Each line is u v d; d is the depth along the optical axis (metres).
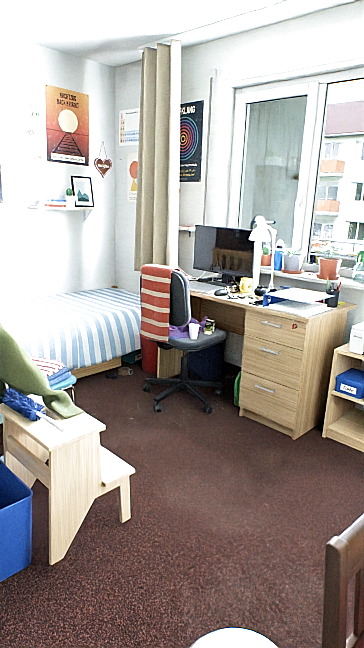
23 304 3.396
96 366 3.339
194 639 1.376
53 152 3.741
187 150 3.547
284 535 1.829
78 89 3.780
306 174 2.919
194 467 2.271
